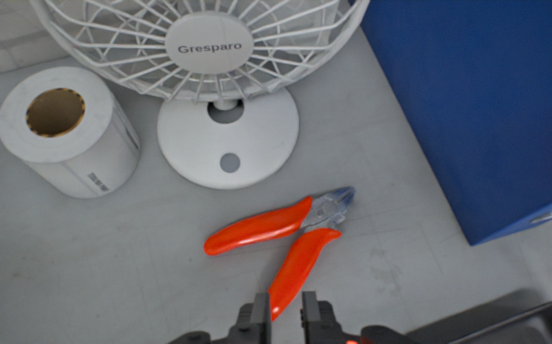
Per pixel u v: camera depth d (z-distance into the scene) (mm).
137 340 317
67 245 346
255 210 358
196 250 344
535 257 342
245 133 354
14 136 301
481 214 317
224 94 323
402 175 370
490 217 307
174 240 347
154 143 382
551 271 338
